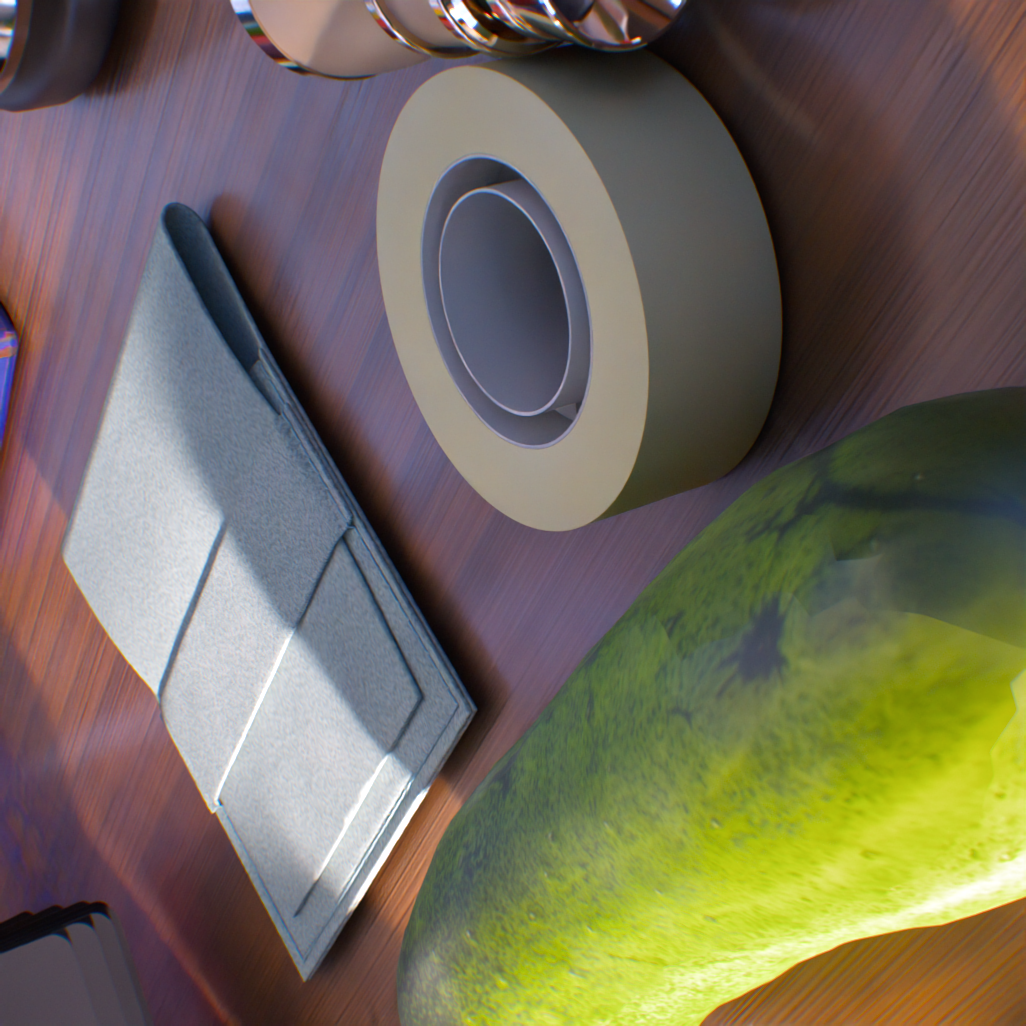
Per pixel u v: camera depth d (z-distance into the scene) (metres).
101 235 0.413
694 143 0.258
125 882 0.493
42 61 0.382
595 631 0.314
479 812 0.275
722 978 0.257
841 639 0.193
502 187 0.269
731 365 0.260
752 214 0.259
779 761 0.204
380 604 0.355
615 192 0.251
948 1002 0.272
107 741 0.479
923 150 0.238
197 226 0.376
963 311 0.239
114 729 0.474
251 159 0.359
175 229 0.380
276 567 0.376
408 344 0.294
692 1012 0.270
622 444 0.260
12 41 0.373
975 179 0.233
